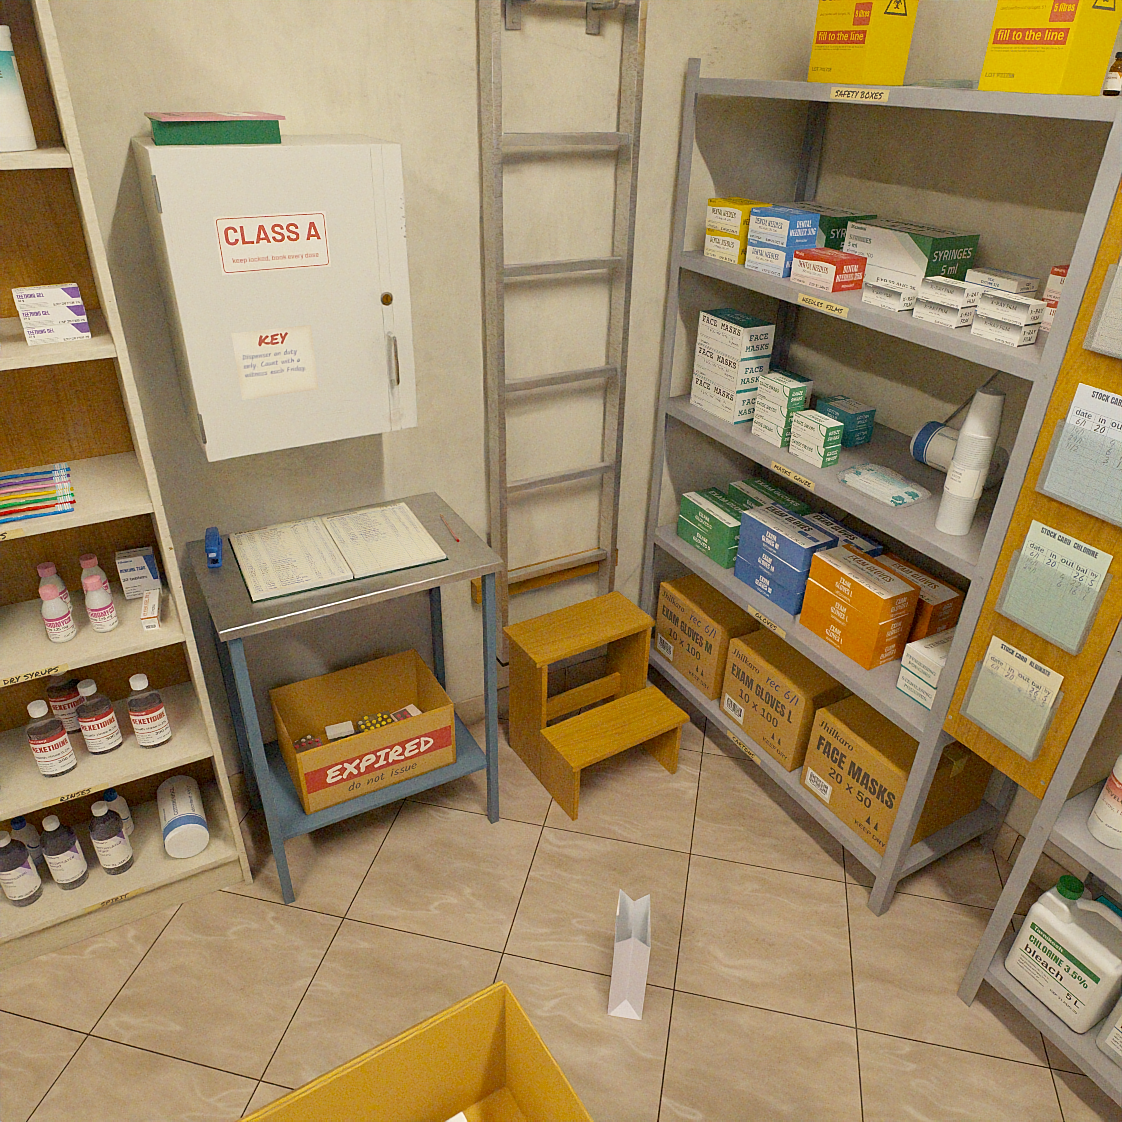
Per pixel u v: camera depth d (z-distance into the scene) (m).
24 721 1.970
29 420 1.693
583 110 1.988
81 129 1.540
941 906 2.160
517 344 2.186
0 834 1.872
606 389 2.388
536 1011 1.892
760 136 2.258
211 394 1.622
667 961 2.008
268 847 2.266
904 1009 1.917
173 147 1.423
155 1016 1.854
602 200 2.118
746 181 2.301
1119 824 1.557
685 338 2.443
